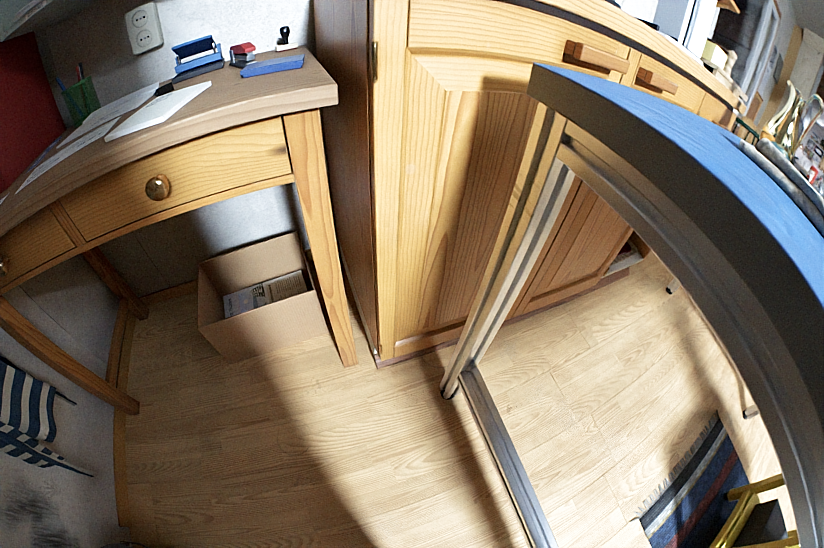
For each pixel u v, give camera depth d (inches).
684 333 37.61
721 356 34.27
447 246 19.52
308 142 13.68
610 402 31.28
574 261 28.44
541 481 25.98
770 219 3.49
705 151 5.37
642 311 40.42
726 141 8.86
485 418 22.61
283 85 11.33
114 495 18.51
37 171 9.02
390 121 11.77
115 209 11.35
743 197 3.80
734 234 4.03
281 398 31.23
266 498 24.07
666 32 14.64
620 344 36.62
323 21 16.38
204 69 16.50
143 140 9.11
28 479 8.34
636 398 31.31
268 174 14.25
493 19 9.04
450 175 15.14
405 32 8.88
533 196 11.70
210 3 15.59
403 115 11.73
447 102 11.82
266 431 28.66
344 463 27.31
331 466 27.00
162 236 31.31
